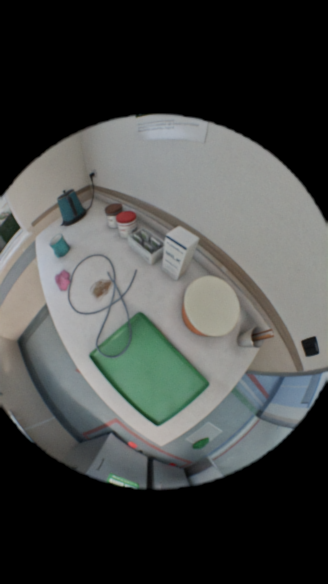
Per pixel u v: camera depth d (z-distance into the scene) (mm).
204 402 312
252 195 161
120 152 257
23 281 766
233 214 248
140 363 356
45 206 505
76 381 1036
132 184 419
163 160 231
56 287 436
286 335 287
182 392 326
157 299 431
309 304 164
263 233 212
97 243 518
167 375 345
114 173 410
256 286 333
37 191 328
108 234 539
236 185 172
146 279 455
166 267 438
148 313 414
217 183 205
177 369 352
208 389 330
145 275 461
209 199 267
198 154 152
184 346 381
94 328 389
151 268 472
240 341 363
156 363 358
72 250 506
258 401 936
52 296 421
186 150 157
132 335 385
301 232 106
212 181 210
